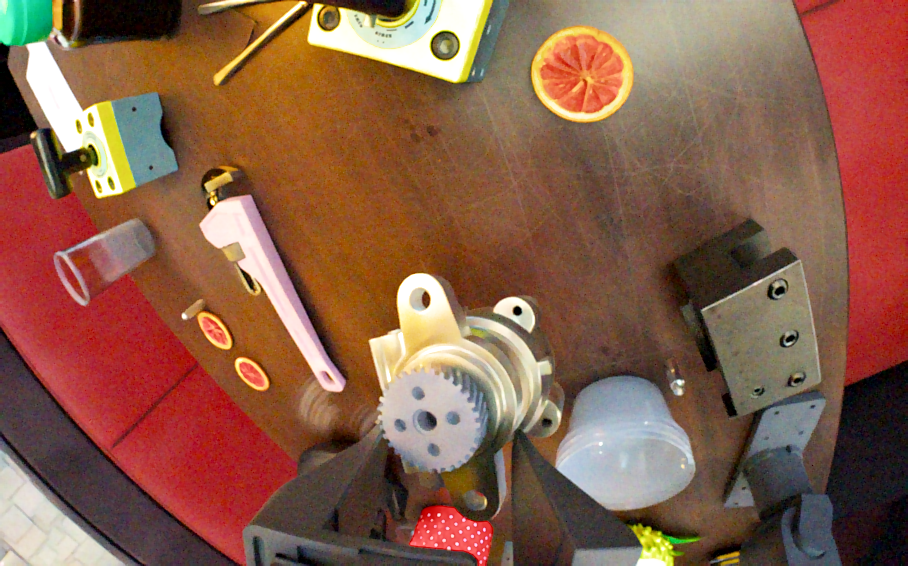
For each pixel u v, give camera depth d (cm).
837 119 30.5
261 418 54.4
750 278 16.5
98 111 23.7
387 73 23.0
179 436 70.1
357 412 43.9
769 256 16.3
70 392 54.6
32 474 43.9
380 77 23.2
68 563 128.0
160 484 62.4
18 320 49.8
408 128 24.6
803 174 16.9
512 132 22.6
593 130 20.9
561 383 31.7
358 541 7.6
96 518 50.4
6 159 53.2
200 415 76.2
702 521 36.7
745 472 28.5
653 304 25.2
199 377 79.9
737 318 17.2
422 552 7.5
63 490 47.6
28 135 59.8
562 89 20.0
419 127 24.3
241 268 34.4
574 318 28.0
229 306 41.6
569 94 19.9
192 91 28.0
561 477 11.1
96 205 42.1
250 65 25.3
